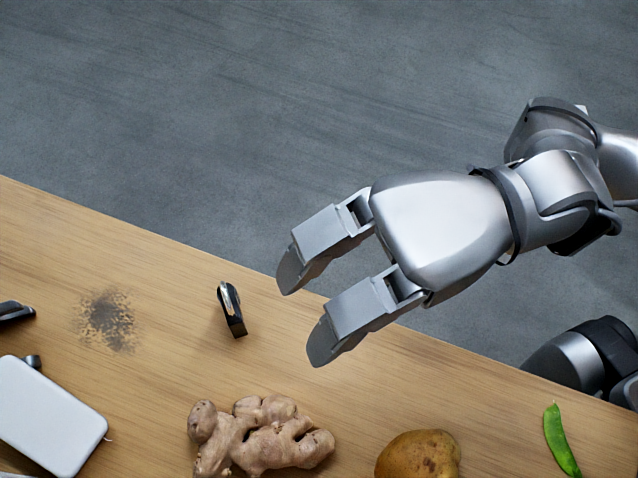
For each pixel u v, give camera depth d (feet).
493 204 1.516
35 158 6.333
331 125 6.383
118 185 6.217
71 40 6.787
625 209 6.025
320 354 1.563
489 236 1.476
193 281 2.757
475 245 1.460
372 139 6.322
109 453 2.530
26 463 2.523
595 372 3.240
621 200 2.068
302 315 2.699
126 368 2.640
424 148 6.278
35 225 2.858
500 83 6.502
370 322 1.451
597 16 6.751
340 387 2.597
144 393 2.605
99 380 2.626
